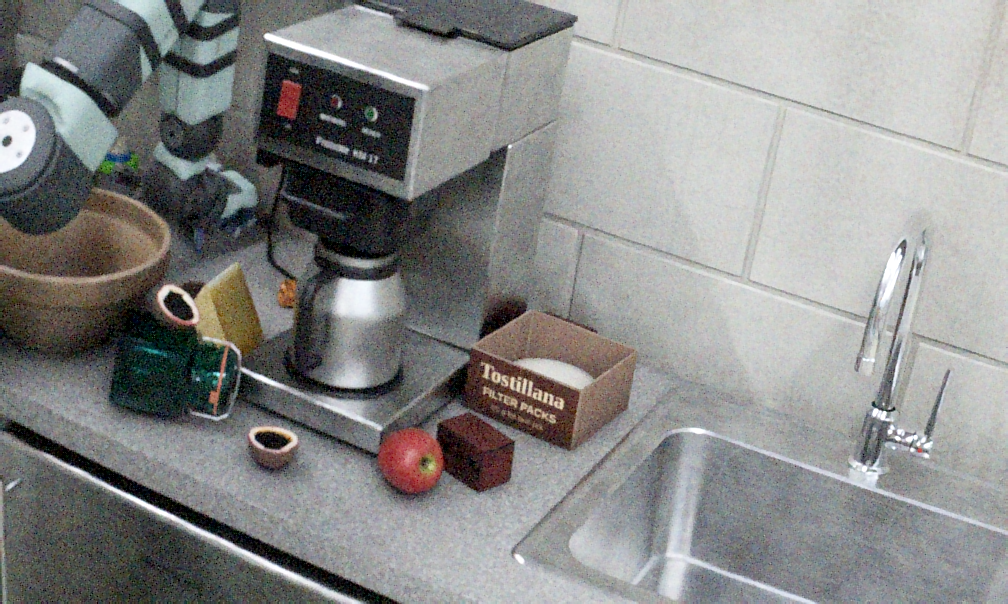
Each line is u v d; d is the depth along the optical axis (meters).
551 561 1.748
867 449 2.094
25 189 1.371
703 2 2.098
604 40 2.142
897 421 2.097
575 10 2.141
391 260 1.871
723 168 2.147
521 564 1.732
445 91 1.748
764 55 2.097
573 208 2.211
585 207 2.206
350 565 1.679
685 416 2.129
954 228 2.096
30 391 1.756
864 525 2.085
